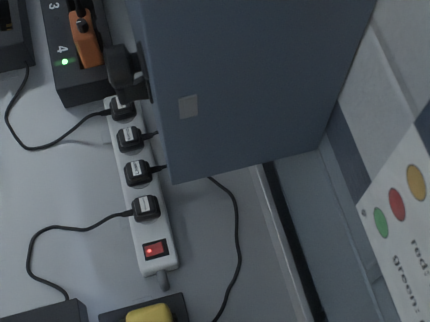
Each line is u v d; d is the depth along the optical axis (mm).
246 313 802
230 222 858
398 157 380
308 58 430
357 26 407
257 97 465
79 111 939
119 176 890
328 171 594
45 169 896
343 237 598
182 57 384
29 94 953
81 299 812
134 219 808
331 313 726
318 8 374
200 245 843
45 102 947
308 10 374
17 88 958
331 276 683
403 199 388
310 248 753
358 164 502
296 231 817
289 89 467
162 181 886
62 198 876
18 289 819
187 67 397
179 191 879
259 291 815
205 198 874
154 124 928
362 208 472
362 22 404
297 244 830
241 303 808
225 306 806
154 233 814
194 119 470
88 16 855
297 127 541
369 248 527
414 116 382
